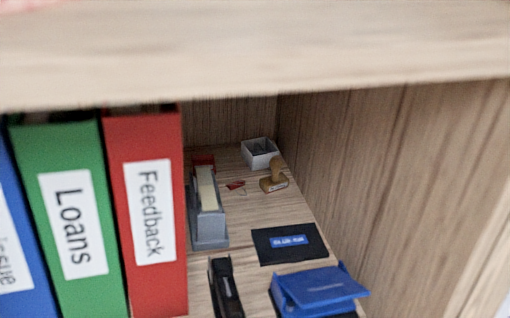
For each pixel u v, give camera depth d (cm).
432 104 45.2
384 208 56.3
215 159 92.7
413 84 47.9
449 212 44.4
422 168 47.9
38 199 45.5
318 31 28.4
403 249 53.1
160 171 47.7
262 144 95.0
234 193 84.3
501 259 43.4
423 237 49.0
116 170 46.3
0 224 45.5
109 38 25.4
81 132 42.4
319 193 76.8
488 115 38.2
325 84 27.5
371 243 60.6
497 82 37.0
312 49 26.0
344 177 66.6
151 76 24.3
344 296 56.2
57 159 43.4
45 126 41.2
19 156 42.3
